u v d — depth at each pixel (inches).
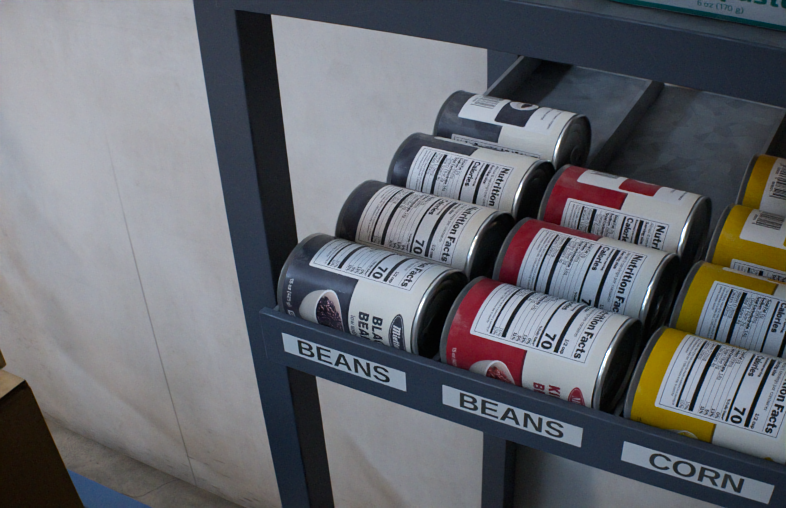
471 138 34.39
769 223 28.55
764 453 24.17
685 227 29.16
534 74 41.14
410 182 32.91
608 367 25.61
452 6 21.27
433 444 60.60
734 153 35.84
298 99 50.10
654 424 25.50
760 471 24.19
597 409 26.20
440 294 28.77
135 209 61.79
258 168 28.26
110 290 68.43
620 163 36.04
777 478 24.04
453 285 29.35
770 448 23.96
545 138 33.28
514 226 29.60
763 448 24.08
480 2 20.88
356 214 31.24
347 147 50.35
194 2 25.78
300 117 50.73
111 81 56.19
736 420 24.18
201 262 61.49
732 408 24.22
